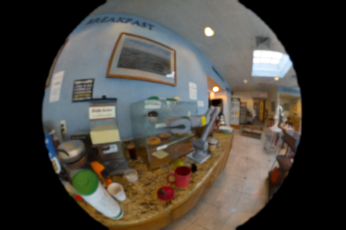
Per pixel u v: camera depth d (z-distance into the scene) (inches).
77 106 12.92
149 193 9.47
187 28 33.34
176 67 40.34
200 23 26.28
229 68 81.80
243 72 79.12
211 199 23.97
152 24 26.00
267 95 121.26
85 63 12.02
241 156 57.27
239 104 148.23
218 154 21.75
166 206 6.84
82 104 14.39
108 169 11.87
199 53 58.57
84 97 14.64
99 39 12.08
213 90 133.44
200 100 57.90
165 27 32.11
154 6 12.77
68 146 4.60
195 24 28.19
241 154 60.63
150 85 31.35
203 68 62.05
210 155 22.08
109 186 6.66
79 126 13.59
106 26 10.62
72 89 10.43
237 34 23.35
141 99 29.31
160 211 5.68
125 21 15.68
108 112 13.07
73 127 11.61
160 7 14.23
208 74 69.04
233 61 62.75
